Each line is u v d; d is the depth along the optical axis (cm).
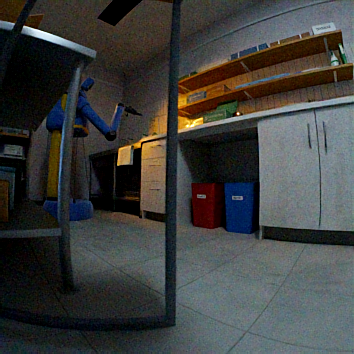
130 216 226.2
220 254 101.3
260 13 195.4
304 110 112.5
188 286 65.9
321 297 48.2
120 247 109.1
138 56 326.7
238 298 56.1
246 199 147.1
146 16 231.1
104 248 104.6
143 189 211.6
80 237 121.8
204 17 233.8
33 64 60.8
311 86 159.8
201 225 173.7
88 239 119.3
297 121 114.6
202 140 208.5
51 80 75.2
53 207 169.1
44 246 93.6
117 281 66.7
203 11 222.5
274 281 65.5
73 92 60.6
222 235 144.1
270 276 70.3
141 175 215.8
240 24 214.2
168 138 46.6
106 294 56.3
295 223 110.7
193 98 226.5
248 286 63.9
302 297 51.0
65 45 55.0
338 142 97.1
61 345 28.9
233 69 202.2
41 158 267.3
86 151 326.1
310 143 105.4
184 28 257.6
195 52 261.7
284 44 151.5
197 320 45.4
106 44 285.1
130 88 368.1
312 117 108.1
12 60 54.7
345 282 53.2
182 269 81.8
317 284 57.3
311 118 108.6
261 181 128.6
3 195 52.2
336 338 27.8
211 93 210.2
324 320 36.5
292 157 115.8
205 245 118.8
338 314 36.9
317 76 141.3
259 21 195.4
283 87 169.2
